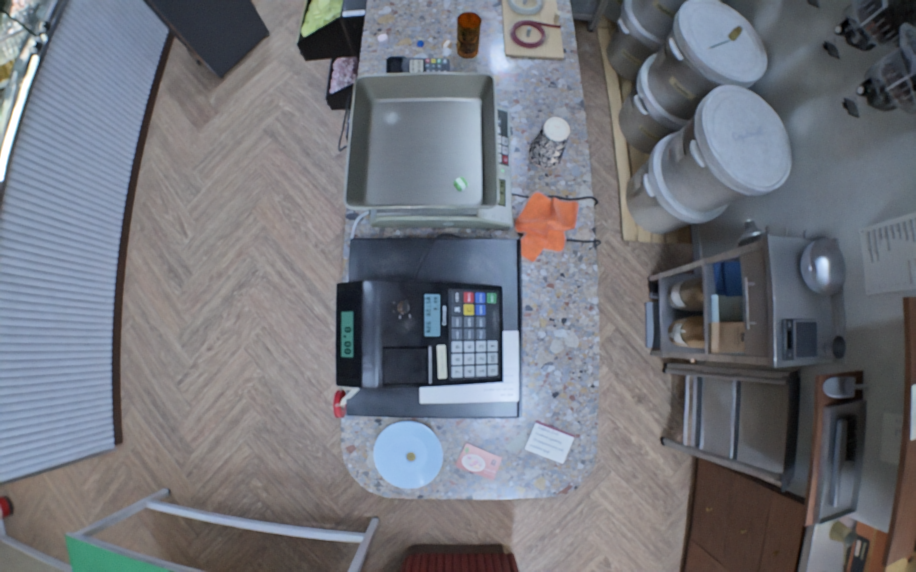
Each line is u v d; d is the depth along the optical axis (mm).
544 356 926
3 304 1093
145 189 1950
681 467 1815
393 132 863
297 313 1886
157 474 1807
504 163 916
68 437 1409
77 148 1443
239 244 1918
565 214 943
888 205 769
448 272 843
